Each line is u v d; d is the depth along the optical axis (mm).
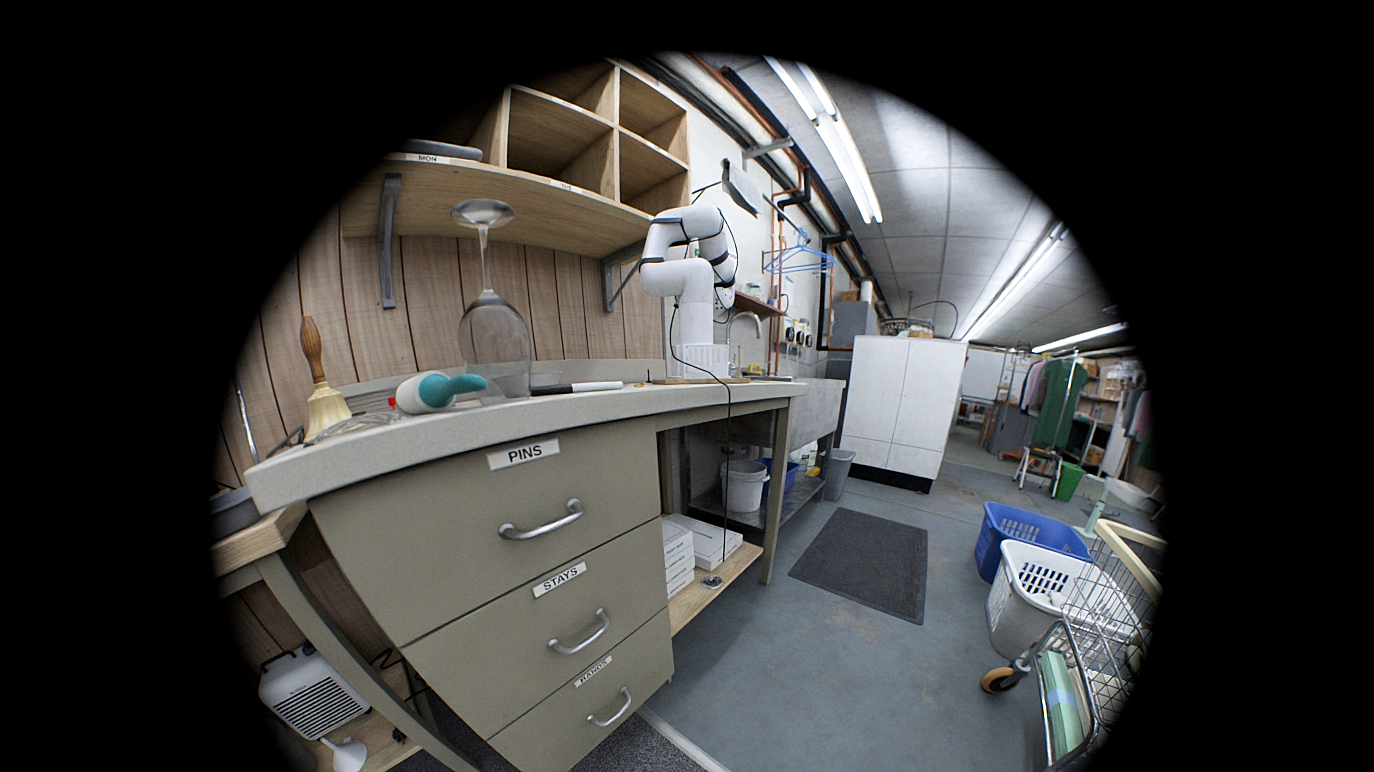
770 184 1418
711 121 916
